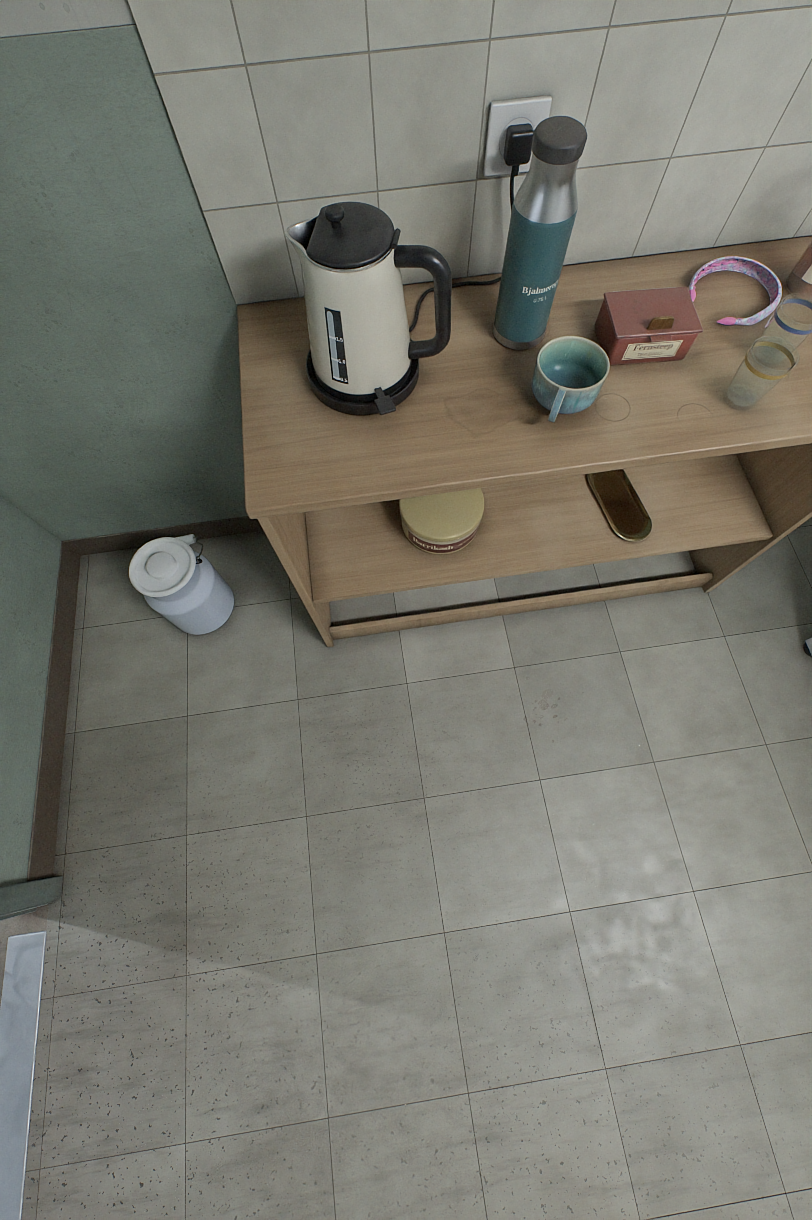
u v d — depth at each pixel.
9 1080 1.113
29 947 1.201
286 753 1.347
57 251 0.784
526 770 1.322
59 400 1.035
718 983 1.154
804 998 1.142
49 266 0.802
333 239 0.622
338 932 1.202
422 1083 1.101
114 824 1.293
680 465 1.266
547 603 1.431
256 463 0.779
